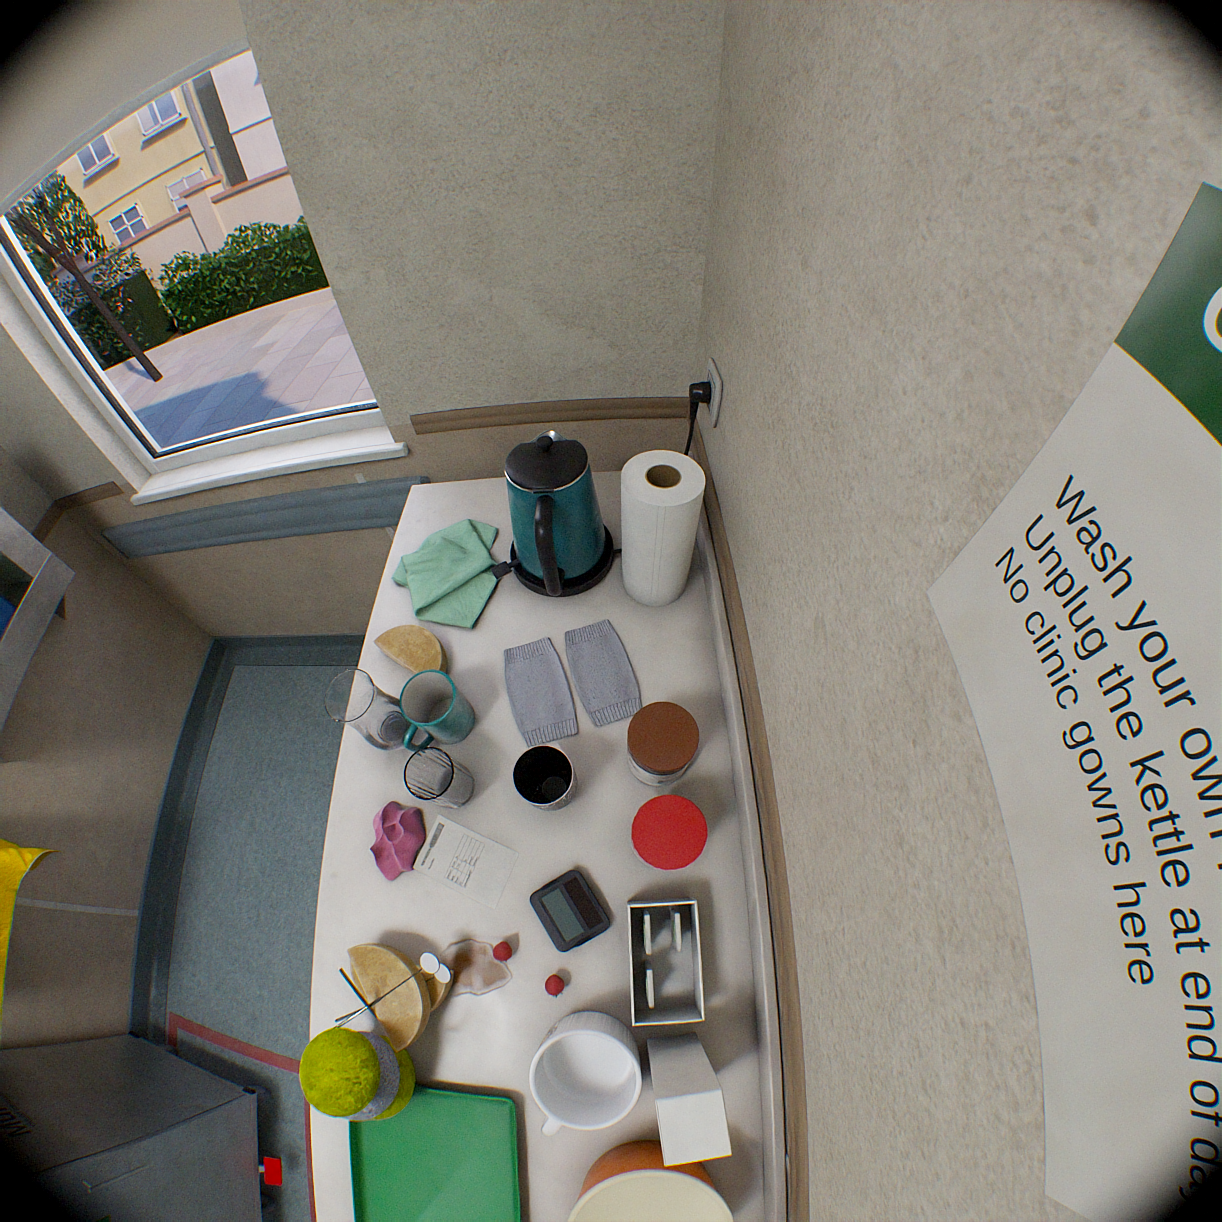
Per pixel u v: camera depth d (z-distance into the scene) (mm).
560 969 462
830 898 317
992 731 165
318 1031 394
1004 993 127
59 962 623
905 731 238
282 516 1043
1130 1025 65
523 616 734
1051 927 113
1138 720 93
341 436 945
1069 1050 84
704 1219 235
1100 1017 78
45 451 712
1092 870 101
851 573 304
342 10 259
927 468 209
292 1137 735
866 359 251
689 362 798
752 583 548
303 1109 800
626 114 436
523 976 456
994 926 145
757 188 368
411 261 598
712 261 588
